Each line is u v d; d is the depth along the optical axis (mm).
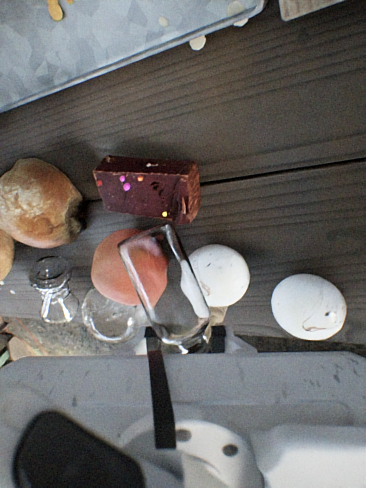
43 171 337
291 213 294
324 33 210
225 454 131
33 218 339
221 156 284
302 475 123
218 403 156
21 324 2421
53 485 65
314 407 154
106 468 76
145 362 183
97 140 319
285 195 285
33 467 64
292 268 329
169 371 176
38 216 340
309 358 183
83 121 312
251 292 369
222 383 166
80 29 258
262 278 351
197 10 223
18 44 284
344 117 234
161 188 292
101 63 268
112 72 273
